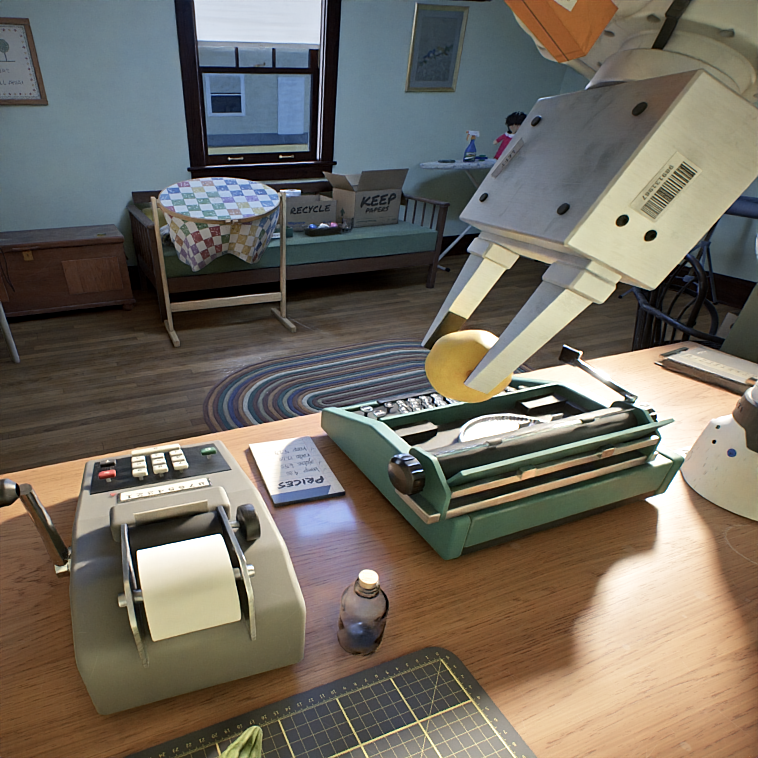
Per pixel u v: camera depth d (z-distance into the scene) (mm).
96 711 421
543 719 411
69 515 628
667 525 601
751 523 603
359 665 453
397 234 3441
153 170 3444
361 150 3845
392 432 611
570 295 263
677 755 387
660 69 240
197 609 330
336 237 3323
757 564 548
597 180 239
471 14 3582
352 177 3751
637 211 238
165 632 331
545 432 544
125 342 2941
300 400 2315
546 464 518
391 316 3266
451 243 4556
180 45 3100
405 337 2960
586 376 939
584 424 558
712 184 234
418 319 3214
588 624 487
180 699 429
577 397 693
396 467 505
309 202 3380
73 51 2963
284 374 2547
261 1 3144
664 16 232
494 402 692
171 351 2822
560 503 554
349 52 3453
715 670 446
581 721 410
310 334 3016
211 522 411
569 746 394
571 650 464
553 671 446
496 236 334
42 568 555
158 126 3313
